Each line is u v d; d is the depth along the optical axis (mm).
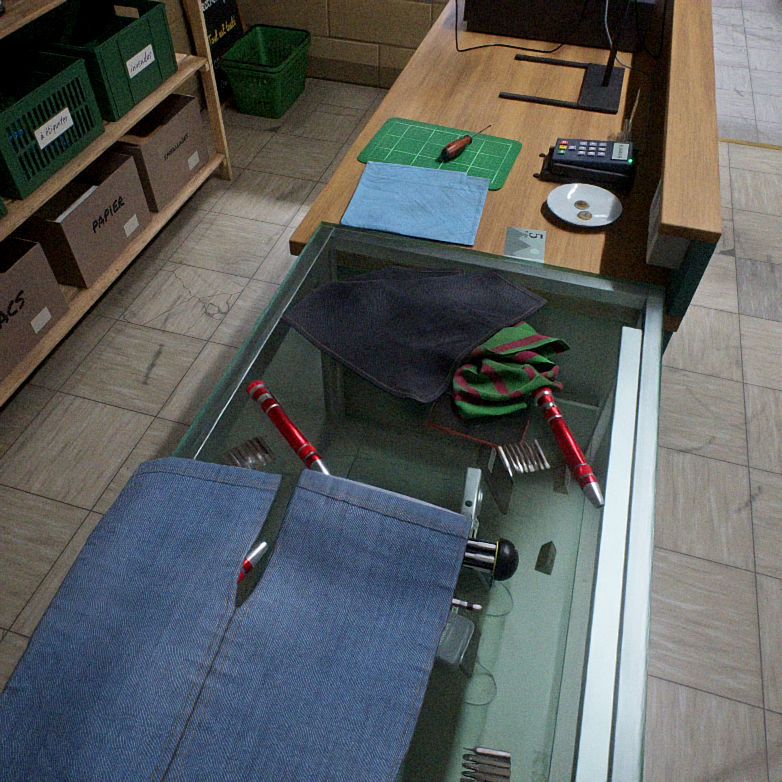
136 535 650
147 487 688
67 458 1869
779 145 3068
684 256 930
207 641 571
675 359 2154
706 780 1363
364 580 612
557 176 1165
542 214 1110
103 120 2122
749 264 2484
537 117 1332
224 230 2584
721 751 1399
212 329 2220
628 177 1130
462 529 614
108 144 2034
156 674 548
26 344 1954
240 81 3321
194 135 2559
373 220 1084
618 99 1366
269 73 2974
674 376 2104
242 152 2969
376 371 800
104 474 1836
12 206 1803
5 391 1871
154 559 633
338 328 844
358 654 578
